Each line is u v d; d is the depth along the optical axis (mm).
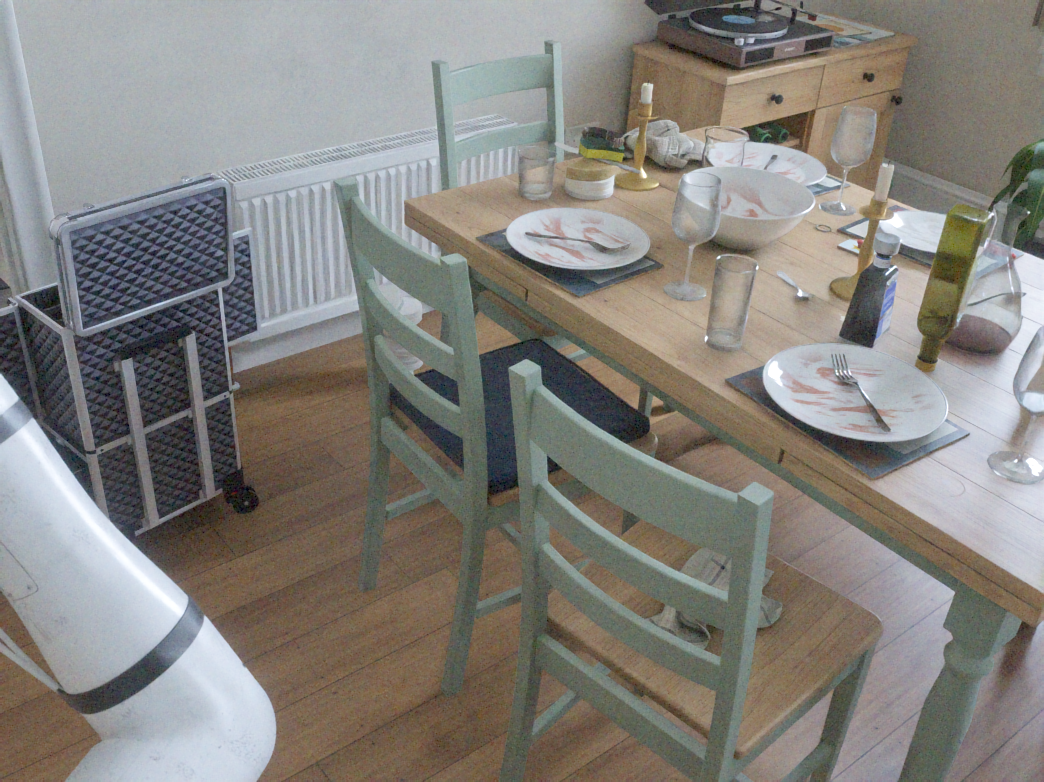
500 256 1989
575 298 1864
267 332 2881
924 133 4036
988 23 3720
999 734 2073
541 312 1926
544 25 3167
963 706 1531
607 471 1273
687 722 1496
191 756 863
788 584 1721
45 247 2519
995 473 1491
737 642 1282
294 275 2860
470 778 1926
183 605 904
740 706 1371
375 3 2788
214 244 2068
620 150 2231
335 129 2885
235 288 2407
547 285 1900
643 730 1525
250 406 2879
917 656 2235
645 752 1994
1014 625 1457
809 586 1720
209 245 2059
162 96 2549
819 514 2615
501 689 2103
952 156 3975
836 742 1777
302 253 2849
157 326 2111
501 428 1985
